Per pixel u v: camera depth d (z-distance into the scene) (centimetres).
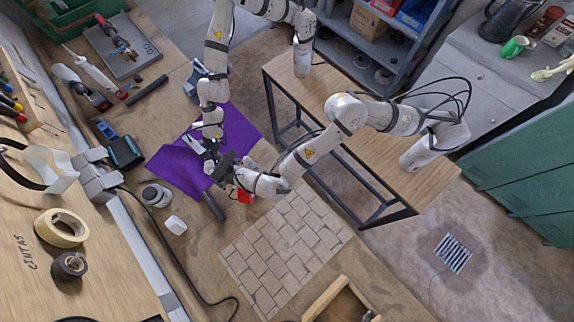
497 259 165.8
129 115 114.5
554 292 157.0
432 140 75.5
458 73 142.5
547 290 157.5
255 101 226.3
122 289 56.0
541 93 115.0
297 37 97.9
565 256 165.5
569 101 107.5
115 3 138.5
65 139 83.1
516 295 156.8
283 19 85.6
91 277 50.8
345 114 53.2
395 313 79.2
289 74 120.2
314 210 93.7
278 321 79.1
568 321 150.4
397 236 173.7
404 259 167.3
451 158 197.5
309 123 214.8
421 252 168.9
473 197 183.8
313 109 111.2
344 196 186.8
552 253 166.5
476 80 137.1
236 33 243.5
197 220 93.3
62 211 53.2
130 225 84.0
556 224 147.9
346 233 89.8
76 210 61.8
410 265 165.7
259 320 79.3
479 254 167.4
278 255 87.3
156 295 65.3
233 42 249.2
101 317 46.1
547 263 164.0
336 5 211.6
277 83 119.3
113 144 102.5
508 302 155.3
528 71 119.2
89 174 72.9
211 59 65.8
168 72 125.1
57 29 125.9
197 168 101.2
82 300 45.2
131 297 56.7
